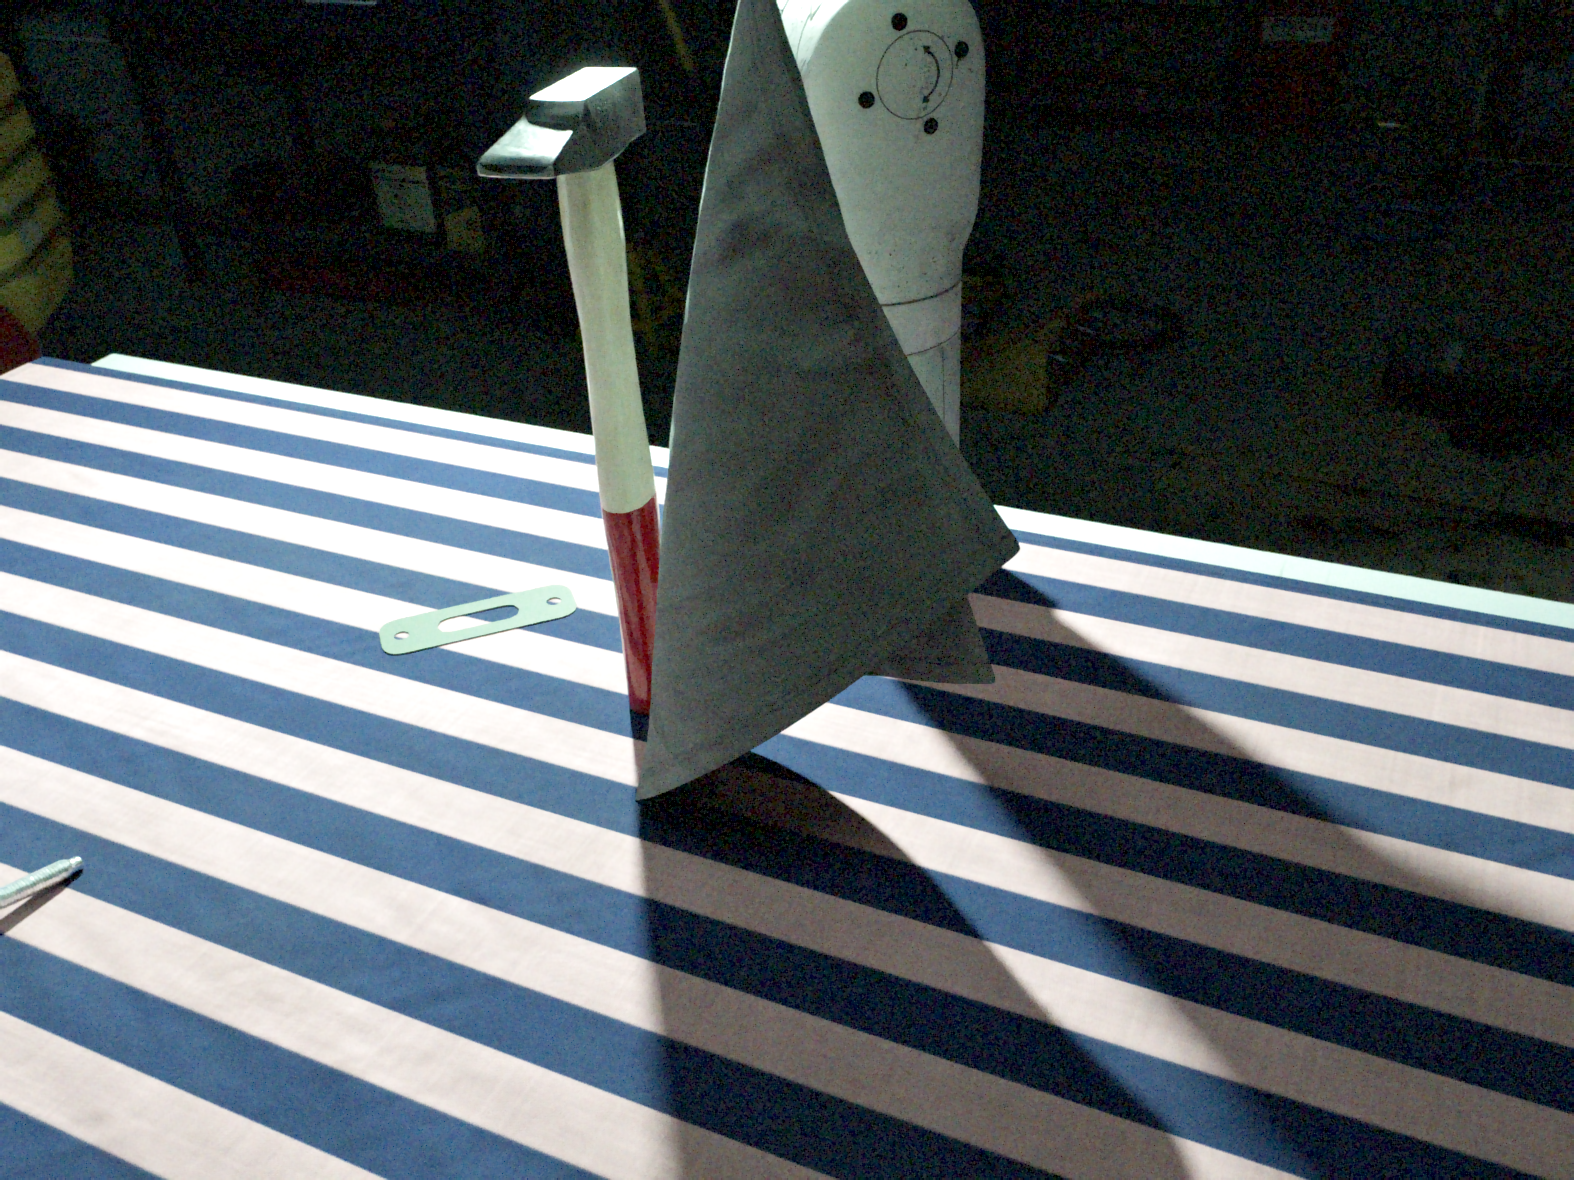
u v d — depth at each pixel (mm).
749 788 698
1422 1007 564
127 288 3837
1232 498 2554
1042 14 4935
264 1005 595
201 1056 574
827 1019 574
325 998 597
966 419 2894
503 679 787
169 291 3800
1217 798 675
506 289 3398
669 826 677
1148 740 714
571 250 623
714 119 3393
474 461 1018
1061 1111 532
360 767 727
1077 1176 508
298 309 3633
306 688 789
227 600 873
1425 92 4551
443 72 5954
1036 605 823
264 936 629
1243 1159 511
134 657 825
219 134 5240
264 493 992
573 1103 546
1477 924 600
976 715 738
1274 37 4352
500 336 3407
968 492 568
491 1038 575
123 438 1082
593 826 680
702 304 536
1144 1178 506
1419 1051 547
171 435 1082
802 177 502
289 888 655
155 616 862
